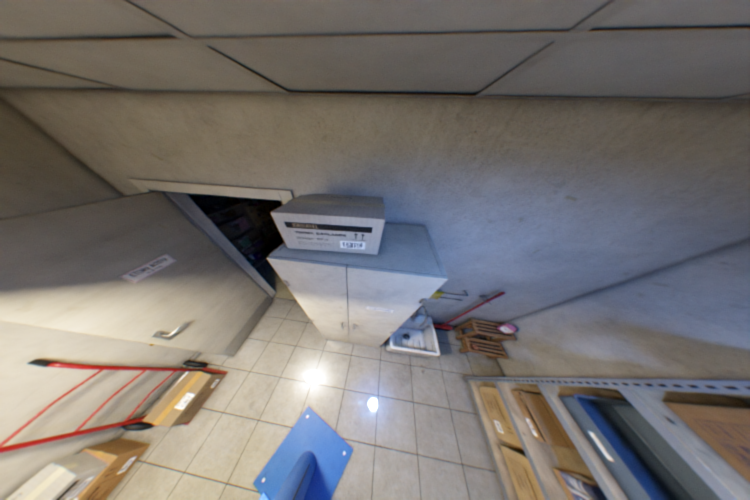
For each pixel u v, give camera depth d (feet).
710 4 0.544
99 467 3.040
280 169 2.331
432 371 5.276
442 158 1.931
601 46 0.767
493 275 3.600
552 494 2.657
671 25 0.633
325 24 0.708
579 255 2.805
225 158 2.317
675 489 2.095
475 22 0.660
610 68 0.944
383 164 2.078
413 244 2.174
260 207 9.394
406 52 0.884
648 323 2.812
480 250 3.047
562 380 2.739
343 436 4.005
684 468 2.133
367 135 1.854
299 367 5.221
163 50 0.989
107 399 3.187
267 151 2.156
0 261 1.766
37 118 2.243
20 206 2.327
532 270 3.285
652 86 1.139
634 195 1.953
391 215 2.697
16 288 1.866
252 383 4.822
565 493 2.670
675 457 2.202
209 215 5.932
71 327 2.258
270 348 5.675
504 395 3.734
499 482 3.531
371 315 2.880
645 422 2.466
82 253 2.270
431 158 1.947
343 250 1.905
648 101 1.376
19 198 2.311
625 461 2.274
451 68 1.033
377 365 5.360
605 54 0.823
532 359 4.525
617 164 1.741
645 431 2.450
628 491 2.022
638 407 1.987
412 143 1.854
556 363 3.975
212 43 0.867
